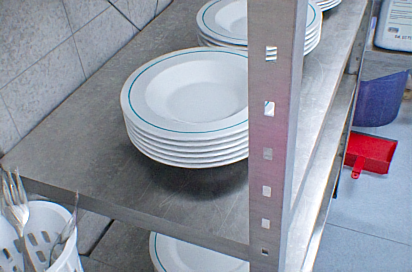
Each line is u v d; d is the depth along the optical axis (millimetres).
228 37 721
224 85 644
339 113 1230
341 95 1294
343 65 784
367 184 1753
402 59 1299
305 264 1274
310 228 937
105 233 971
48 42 703
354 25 872
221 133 520
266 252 488
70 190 582
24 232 468
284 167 383
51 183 595
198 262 827
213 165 547
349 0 962
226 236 505
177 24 939
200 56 669
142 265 900
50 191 606
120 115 702
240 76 633
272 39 307
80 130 680
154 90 623
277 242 458
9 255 514
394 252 1506
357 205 1675
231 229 512
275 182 400
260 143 377
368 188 1736
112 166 611
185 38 887
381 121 1986
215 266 817
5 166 629
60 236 428
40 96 712
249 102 352
